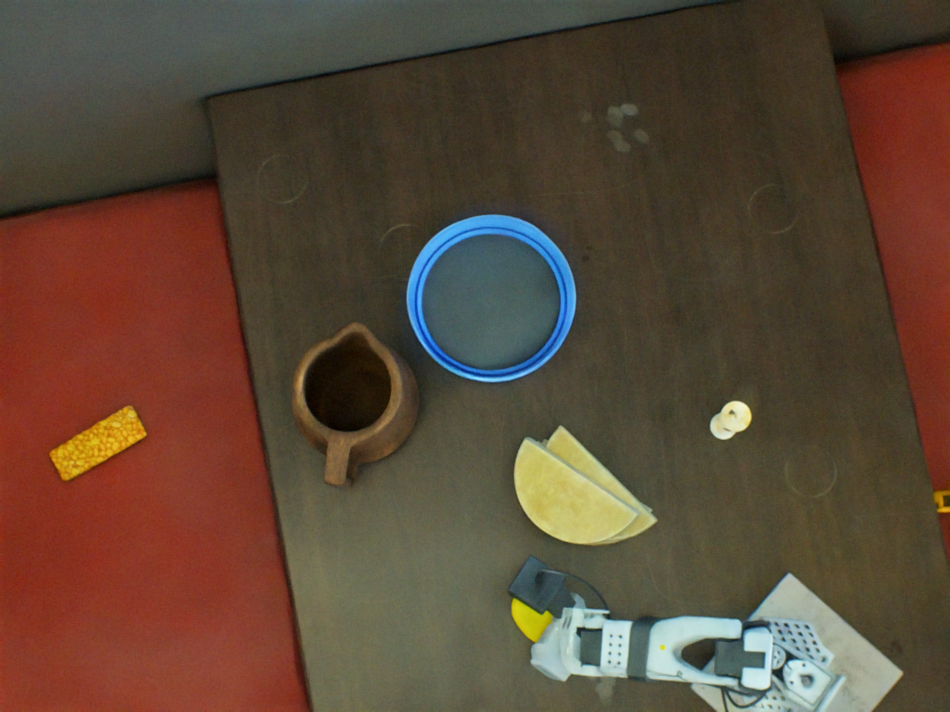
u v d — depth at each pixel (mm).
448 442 1797
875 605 1773
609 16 1855
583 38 1861
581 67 1856
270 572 2059
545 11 1799
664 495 1789
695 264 1825
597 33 1862
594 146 1843
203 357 2093
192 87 1819
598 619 1588
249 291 1819
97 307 2101
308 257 1825
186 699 2034
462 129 1845
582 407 1802
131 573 2054
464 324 1809
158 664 2040
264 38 1714
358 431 1626
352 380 1795
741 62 1857
